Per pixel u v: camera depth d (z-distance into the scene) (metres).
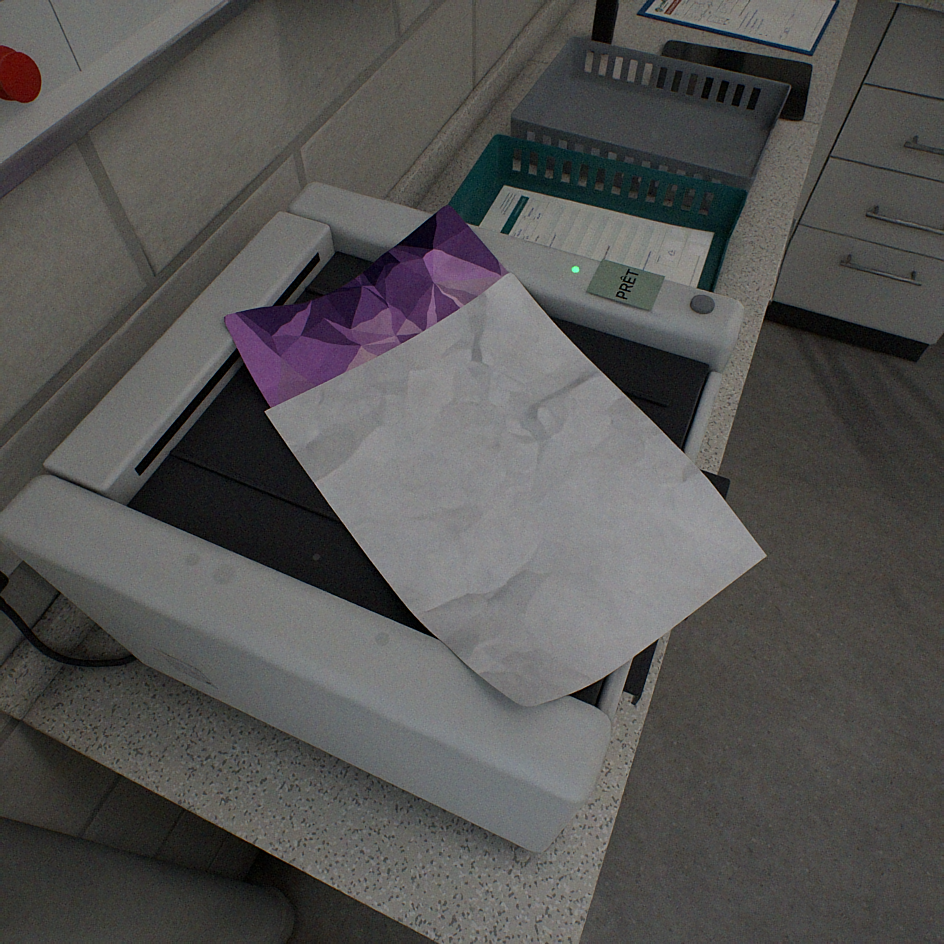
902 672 1.556
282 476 0.470
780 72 1.168
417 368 0.517
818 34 1.249
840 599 1.651
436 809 0.561
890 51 1.477
